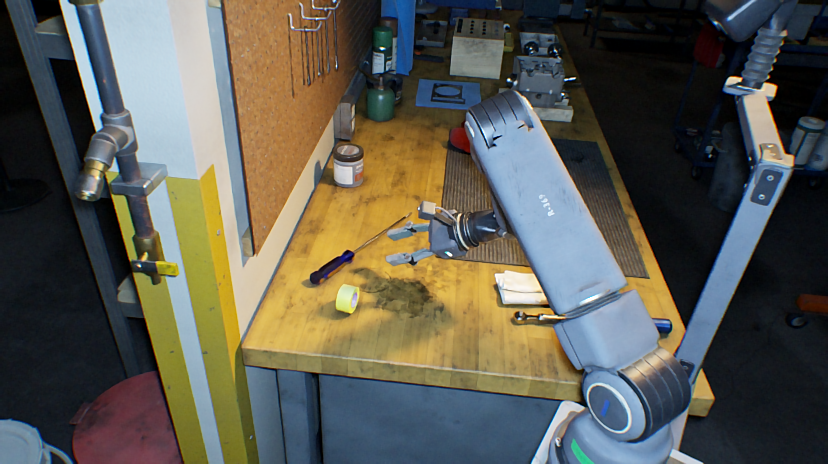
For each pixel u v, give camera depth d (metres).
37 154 3.281
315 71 1.217
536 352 0.965
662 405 0.567
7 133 3.472
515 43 2.440
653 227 2.980
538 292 1.074
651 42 5.829
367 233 1.227
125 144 0.661
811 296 2.328
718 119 4.231
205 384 0.969
